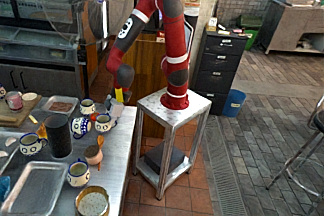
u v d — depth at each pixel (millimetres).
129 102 2194
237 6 4620
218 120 2749
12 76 2599
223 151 2343
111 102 1179
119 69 1109
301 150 1714
